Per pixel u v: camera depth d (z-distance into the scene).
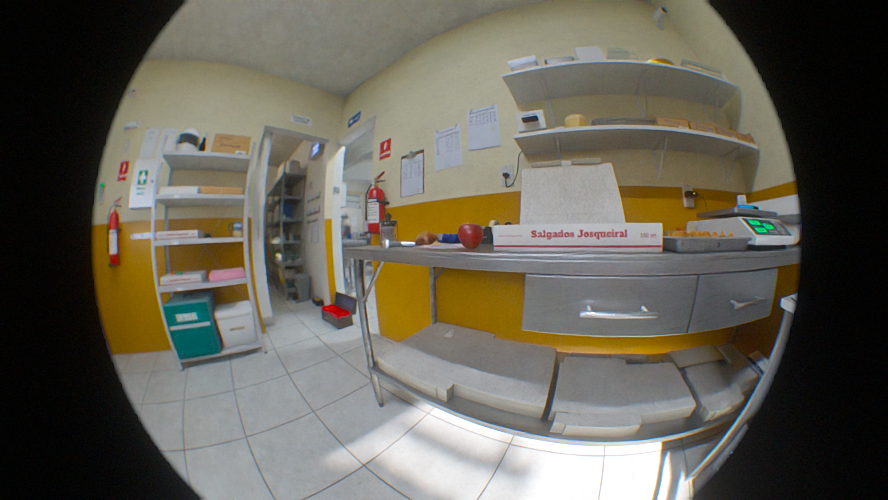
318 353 1.271
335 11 0.734
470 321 1.211
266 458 0.259
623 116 0.655
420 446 0.588
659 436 0.160
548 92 0.807
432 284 1.249
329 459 0.414
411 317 1.483
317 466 0.353
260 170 1.453
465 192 1.196
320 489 0.242
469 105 1.142
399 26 1.082
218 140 0.755
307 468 0.321
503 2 0.796
